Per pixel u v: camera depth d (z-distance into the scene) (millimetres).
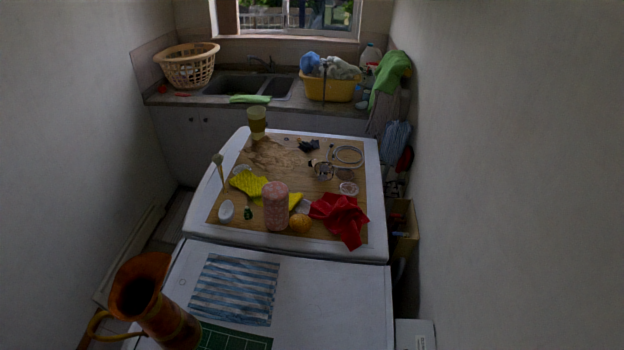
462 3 654
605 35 220
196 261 797
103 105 1403
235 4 1857
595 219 240
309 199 1006
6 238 829
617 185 212
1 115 779
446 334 584
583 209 262
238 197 1005
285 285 751
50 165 1073
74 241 1248
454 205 681
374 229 905
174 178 2294
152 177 2011
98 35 1248
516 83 432
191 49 2116
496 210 480
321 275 778
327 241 866
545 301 300
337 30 1993
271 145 1261
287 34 2052
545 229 332
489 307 439
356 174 1117
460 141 680
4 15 692
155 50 1801
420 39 1081
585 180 264
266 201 805
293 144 1272
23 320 869
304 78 1617
